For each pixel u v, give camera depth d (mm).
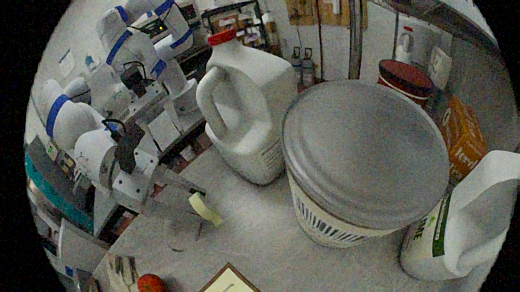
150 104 250
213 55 172
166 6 203
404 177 74
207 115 199
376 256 163
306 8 1383
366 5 890
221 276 186
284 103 209
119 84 974
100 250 701
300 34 1783
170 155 418
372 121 110
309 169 95
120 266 166
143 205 168
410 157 81
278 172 284
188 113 496
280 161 269
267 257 203
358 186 80
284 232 226
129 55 203
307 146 107
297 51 2053
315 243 204
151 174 197
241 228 242
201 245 228
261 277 183
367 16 993
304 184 85
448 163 63
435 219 102
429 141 83
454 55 306
